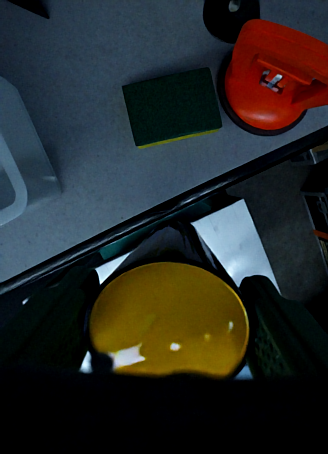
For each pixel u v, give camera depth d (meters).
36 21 0.264
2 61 0.272
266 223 1.093
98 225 0.308
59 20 0.263
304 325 0.068
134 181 0.298
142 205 0.303
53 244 0.313
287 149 0.289
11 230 0.310
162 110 0.252
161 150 0.291
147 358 0.092
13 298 1.171
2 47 0.269
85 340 0.089
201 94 0.248
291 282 1.144
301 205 1.076
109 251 0.963
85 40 0.267
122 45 0.268
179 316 0.088
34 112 0.283
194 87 0.246
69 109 0.282
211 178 0.296
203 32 0.264
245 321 0.087
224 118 0.283
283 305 0.078
